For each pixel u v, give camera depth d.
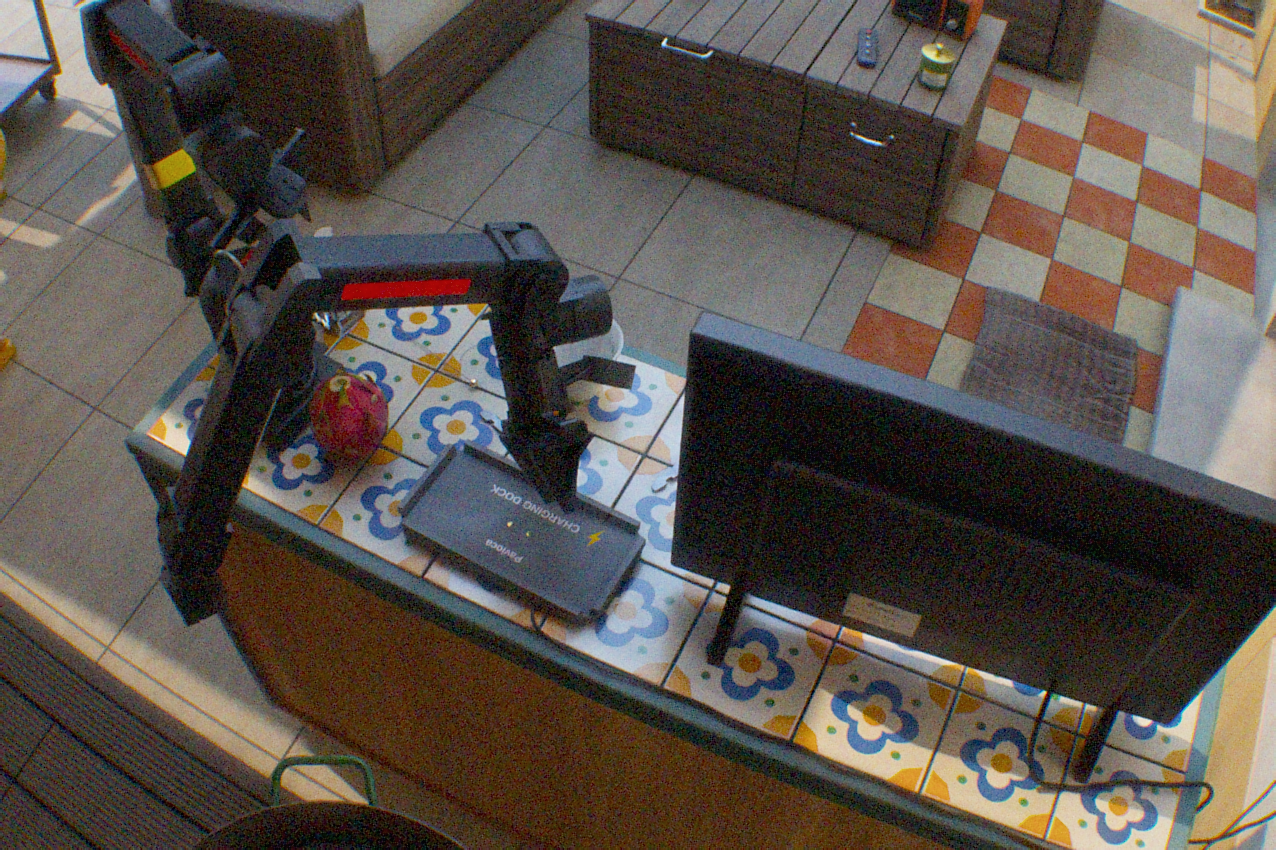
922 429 0.846
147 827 1.734
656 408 1.316
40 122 3.073
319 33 2.386
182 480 1.010
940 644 1.004
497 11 3.010
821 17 2.663
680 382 1.342
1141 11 3.702
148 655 1.957
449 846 0.970
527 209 2.786
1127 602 0.859
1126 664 0.920
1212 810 1.639
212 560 1.036
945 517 0.881
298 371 0.925
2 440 2.268
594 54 2.724
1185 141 3.151
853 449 0.894
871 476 0.909
